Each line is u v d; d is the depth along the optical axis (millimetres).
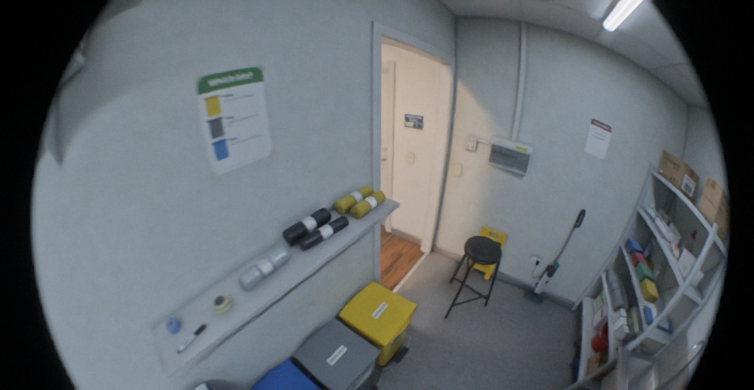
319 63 626
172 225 420
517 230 1871
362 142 982
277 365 973
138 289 332
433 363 1485
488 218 2025
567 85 1014
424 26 986
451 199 2200
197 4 200
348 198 940
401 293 2124
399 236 2908
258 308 533
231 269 633
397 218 2797
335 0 516
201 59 318
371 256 1441
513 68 1232
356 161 998
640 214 914
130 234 302
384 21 746
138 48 141
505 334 1632
